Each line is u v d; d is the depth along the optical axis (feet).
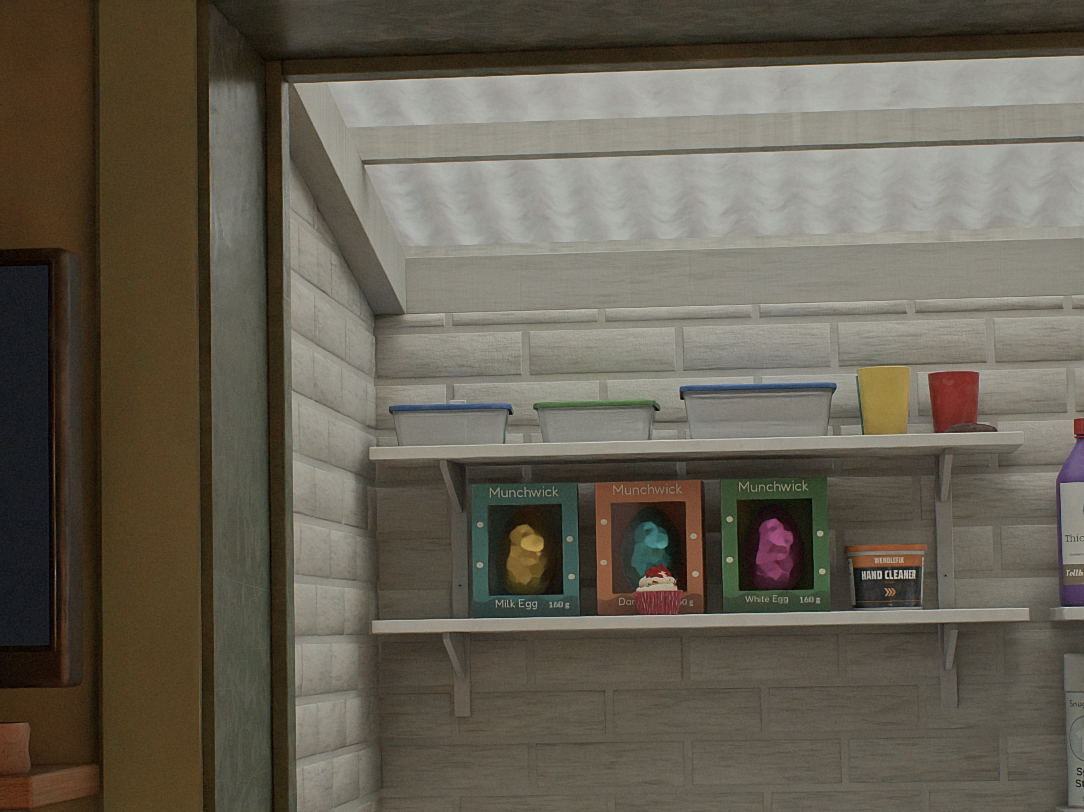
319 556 11.835
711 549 13.370
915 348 13.361
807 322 13.425
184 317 6.017
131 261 6.014
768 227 13.867
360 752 12.824
